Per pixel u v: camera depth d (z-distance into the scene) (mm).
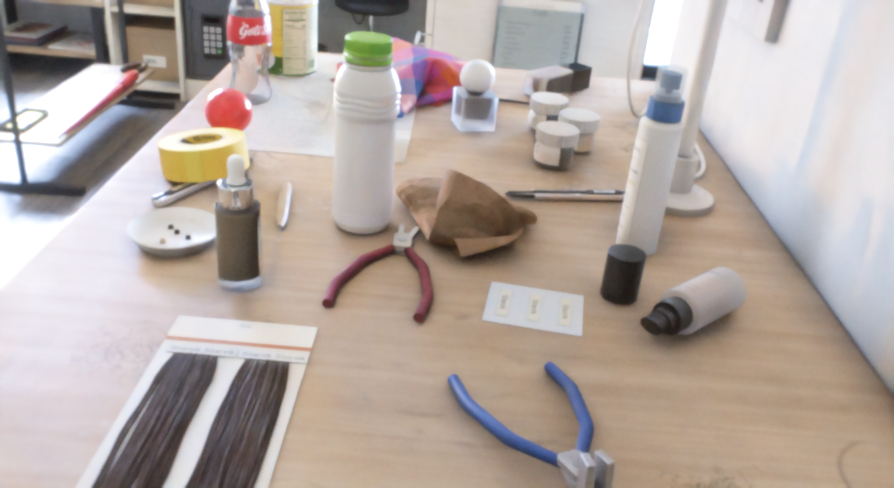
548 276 687
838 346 625
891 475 499
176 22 3552
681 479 481
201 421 491
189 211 718
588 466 426
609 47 2261
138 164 827
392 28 4104
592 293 667
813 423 538
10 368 523
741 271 722
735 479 485
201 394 511
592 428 490
